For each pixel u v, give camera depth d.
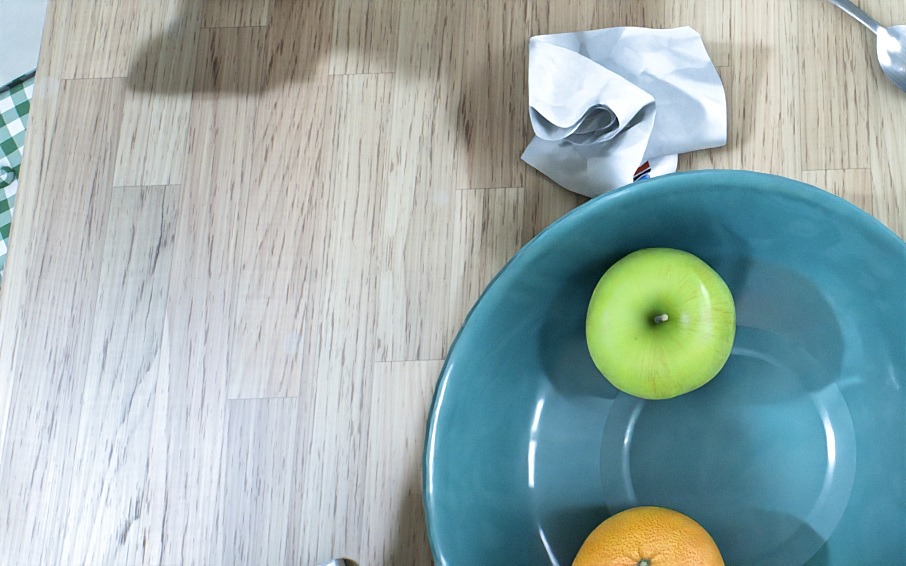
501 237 0.722
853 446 0.674
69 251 0.723
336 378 0.700
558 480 0.659
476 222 0.724
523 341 0.647
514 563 0.620
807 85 0.746
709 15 0.760
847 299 0.673
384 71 0.752
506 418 0.644
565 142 0.715
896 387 0.665
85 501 0.682
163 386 0.700
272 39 0.759
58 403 0.698
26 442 0.692
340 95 0.748
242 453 0.689
